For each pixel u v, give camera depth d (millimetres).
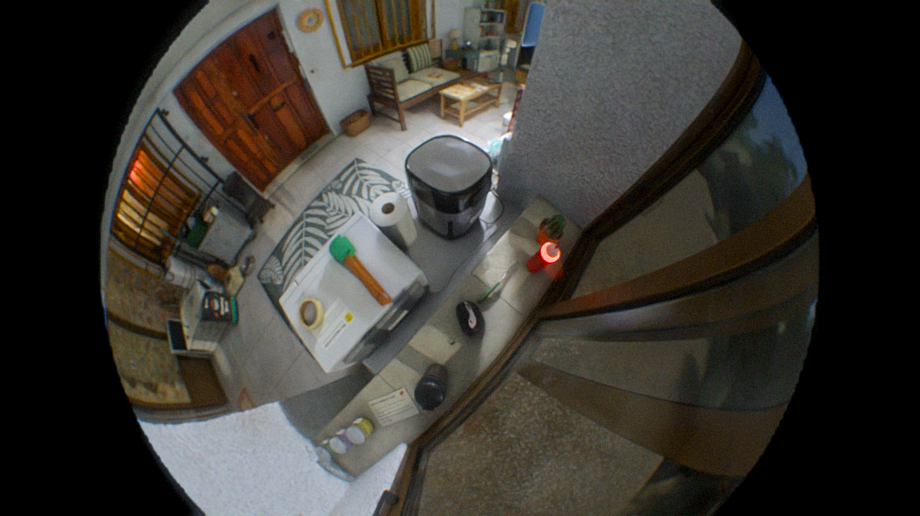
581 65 304
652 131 300
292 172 1967
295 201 1839
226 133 929
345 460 435
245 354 1238
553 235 652
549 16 227
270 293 1484
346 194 1860
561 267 706
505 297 670
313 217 1767
